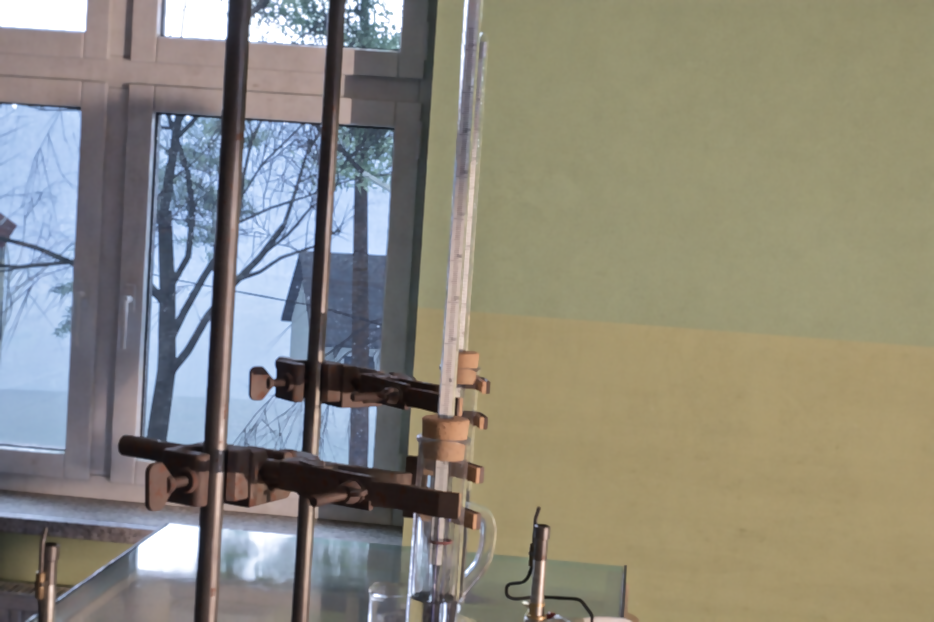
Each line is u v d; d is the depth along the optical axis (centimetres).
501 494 375.9
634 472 372.1
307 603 111.9
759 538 370.1
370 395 105.1
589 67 366.0
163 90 397.5
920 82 358.3
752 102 362.6
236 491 81.8
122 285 402.5
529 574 164.5
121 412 405.1
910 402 364.0
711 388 368.6
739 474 369.5
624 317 369.6
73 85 399.9
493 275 372.1
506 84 368.4
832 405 365.9
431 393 104.6
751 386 367.6
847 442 366.2
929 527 365.7
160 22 398.8
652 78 364.7
